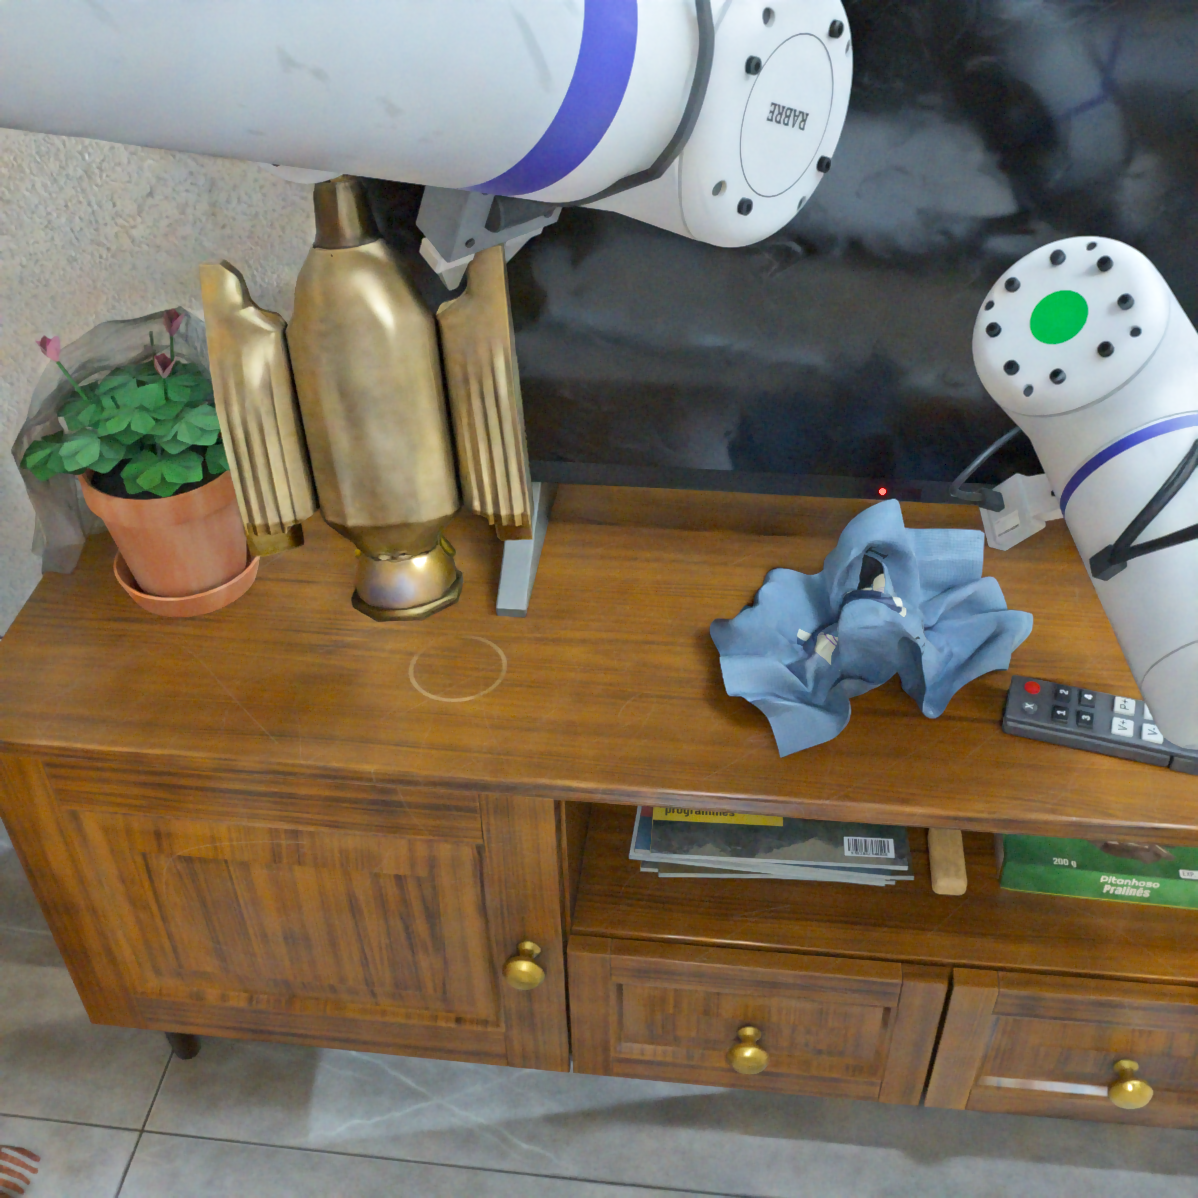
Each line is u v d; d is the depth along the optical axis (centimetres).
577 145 44.2
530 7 39.3
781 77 48.3
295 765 100.9
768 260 100.4
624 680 106.3
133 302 136.3
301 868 110.3
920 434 108.0
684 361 106.5
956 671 104.3
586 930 114.1
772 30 46.8
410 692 105.9
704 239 50.8
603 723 102.9
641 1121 135.1
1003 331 72.2
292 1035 126.0
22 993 147.7
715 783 98.2
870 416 107.5
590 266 102.4
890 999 111.7
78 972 123.8
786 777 98.4
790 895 116.1
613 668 107.4
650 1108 136.1
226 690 106.5
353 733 102.7
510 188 45.6
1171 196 93.7
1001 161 93.7
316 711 104.6
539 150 43.3
